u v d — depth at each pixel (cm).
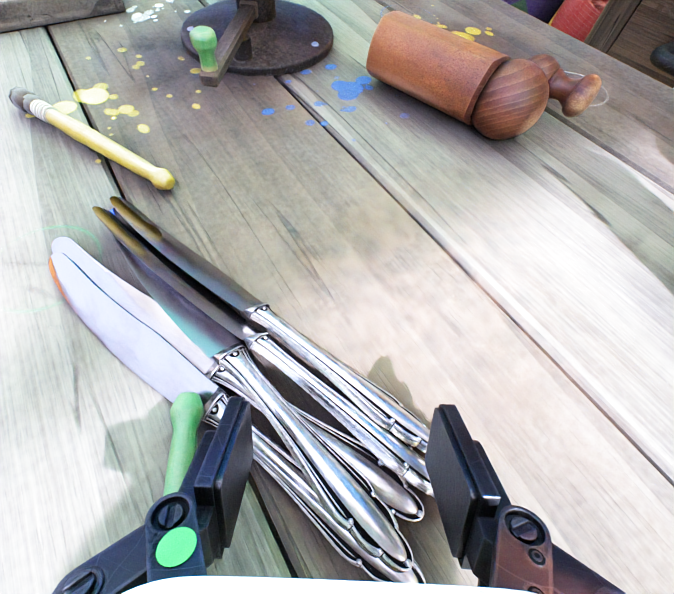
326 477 13.5
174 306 17.8
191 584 6.4
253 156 26.3
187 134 27.4
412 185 25.4
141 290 19.8
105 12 37.1
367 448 15.3
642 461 16.2
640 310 20.6
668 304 20.9
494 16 41.7
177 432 14.5
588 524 14.8
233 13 34.7
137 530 9.2
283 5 37.6
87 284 18.9
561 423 16.9
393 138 28.2
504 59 25.3
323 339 18.7
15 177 24.1
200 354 17.4
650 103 32.8
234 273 20.7
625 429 17.2
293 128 28.4
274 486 15.0
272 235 22.4
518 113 24.9
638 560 14.2
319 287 20.4
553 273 21.7
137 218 21.6
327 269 21.1
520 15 42.2
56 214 22.5
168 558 8.0
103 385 17.0
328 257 21.6
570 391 17.8
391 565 12.2
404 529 14.4
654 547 14.4
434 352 18.6
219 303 18.3
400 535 12.9
